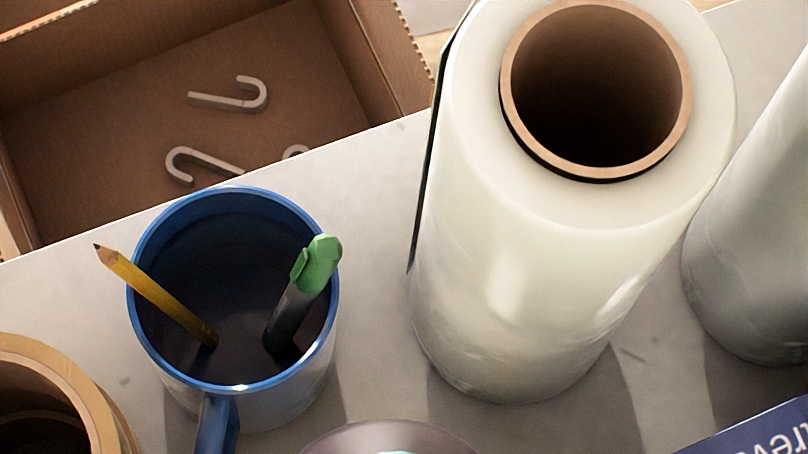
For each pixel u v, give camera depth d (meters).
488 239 0.494
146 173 1.328
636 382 0.695
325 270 0.562
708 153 0.466
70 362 0.540
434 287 0.594
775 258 0.587
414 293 0.653
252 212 0.635
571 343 0.583
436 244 0.556
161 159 1.332
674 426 0.689
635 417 0.690
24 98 1.321
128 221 0.708
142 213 0.709
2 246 1.060
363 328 0.697
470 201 0.482
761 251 0.595
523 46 0.479
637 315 0.705
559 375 0.638
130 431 0.582
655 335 0.702
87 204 1.317
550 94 0.540
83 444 0.675
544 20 0.475
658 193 0.462
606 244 0.464
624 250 0.473
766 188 0.567
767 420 0.569
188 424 0.680
